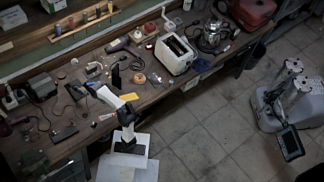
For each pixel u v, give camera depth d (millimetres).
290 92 2889
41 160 1922
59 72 2365
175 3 2805
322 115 3193
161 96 2397
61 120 2201
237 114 3429
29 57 2178
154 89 2419
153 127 3232
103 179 2895
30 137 2114
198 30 2778
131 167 2353
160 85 2425
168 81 2471
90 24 2203
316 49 4054
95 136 2173
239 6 2737
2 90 2203
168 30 2695
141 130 3199
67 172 2382
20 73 2205
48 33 2096
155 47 2488
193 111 3381
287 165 3199
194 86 3327
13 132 2117
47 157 2047
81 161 2402
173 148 3143
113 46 2500
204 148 3183
